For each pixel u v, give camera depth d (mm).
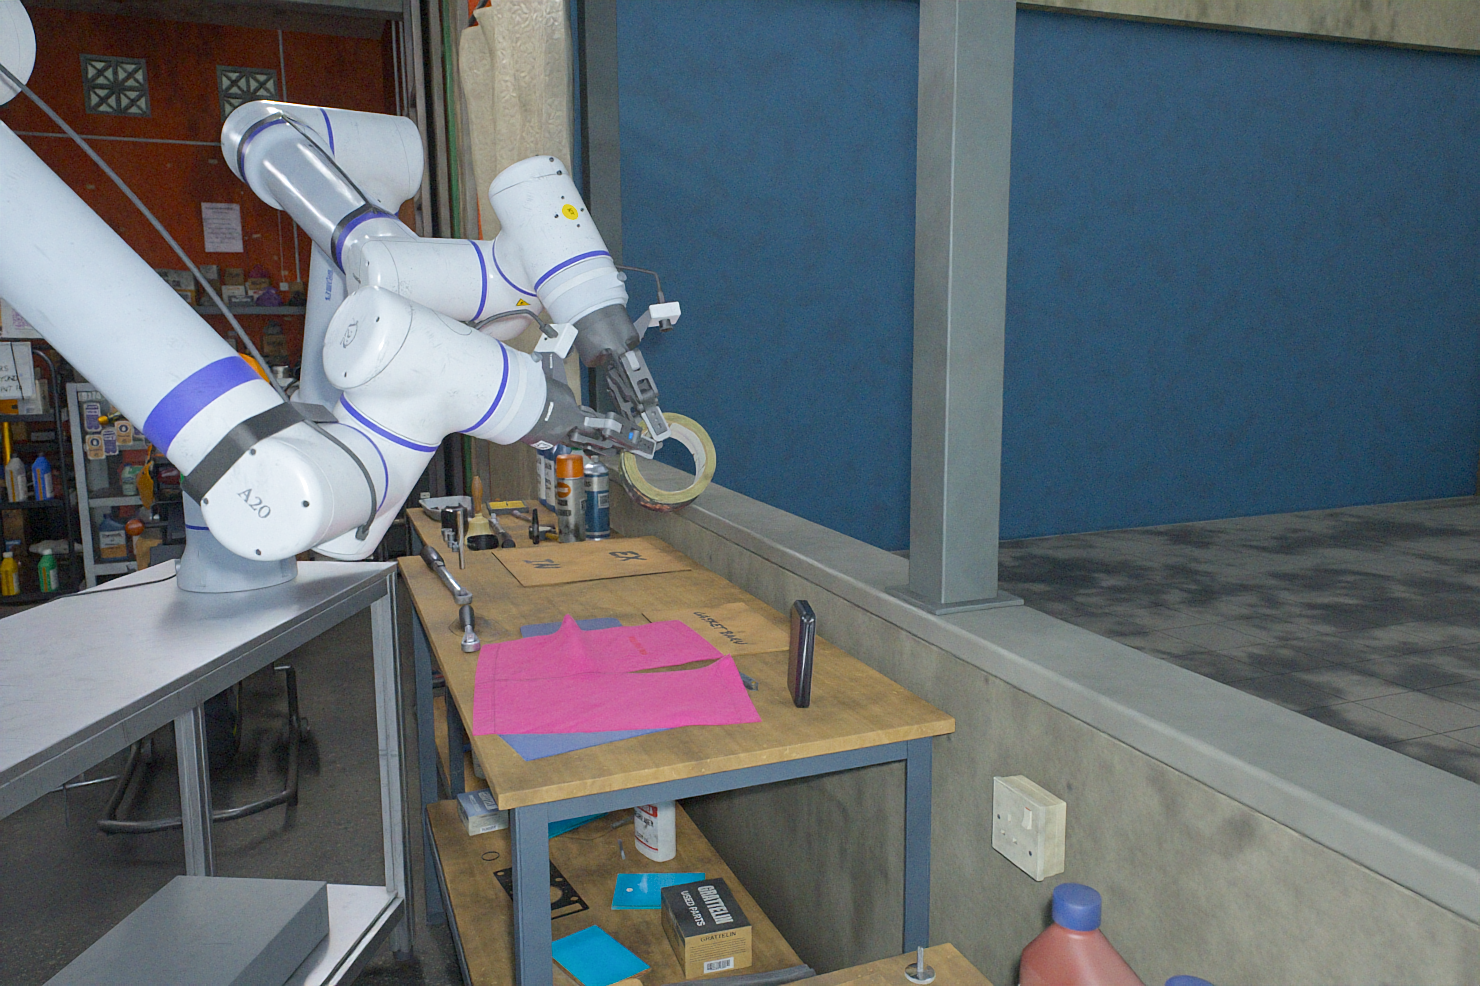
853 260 5719
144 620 1758
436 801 2375
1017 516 6340
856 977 1091
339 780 3117
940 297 1438
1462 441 7646
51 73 7728
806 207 5586
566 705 1400
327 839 2767
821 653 1620
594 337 1274
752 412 5622
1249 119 6559
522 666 1562
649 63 5180
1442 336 7418
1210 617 4719
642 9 5132
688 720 1338
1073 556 5912
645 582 2059
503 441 1103
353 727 3517
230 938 1885
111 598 1898
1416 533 6474
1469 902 792
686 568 2154
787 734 1308
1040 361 6244
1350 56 6788
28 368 4921
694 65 5259
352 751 3323
